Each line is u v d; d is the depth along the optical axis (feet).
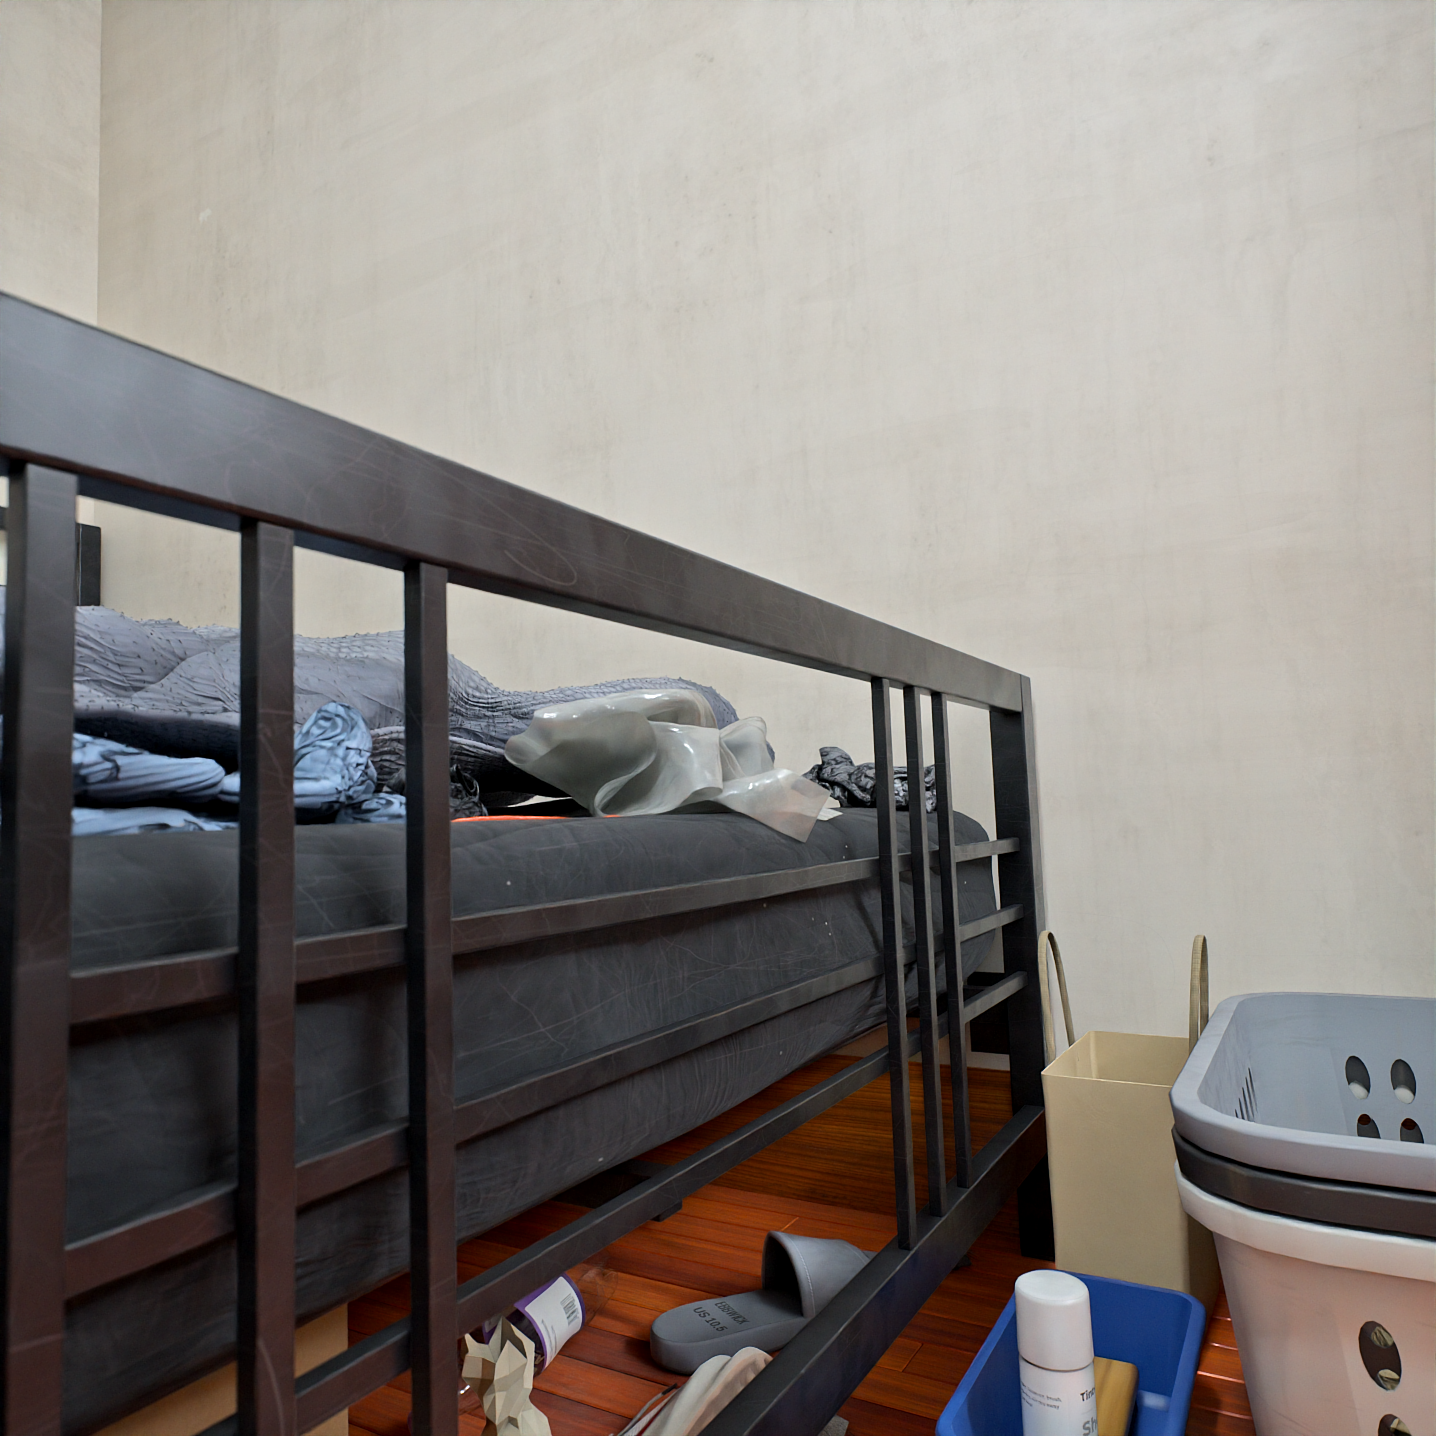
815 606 2.383
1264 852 3.682
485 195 5.806
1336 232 3.676
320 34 6.626
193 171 7.254
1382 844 3.506
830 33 4.753
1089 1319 2.296
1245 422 3.790
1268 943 3.660
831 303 4.673
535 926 1.542
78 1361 1.057
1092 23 4.152
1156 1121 3.016
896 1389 2.976
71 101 7.743
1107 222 4.079
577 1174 1.718
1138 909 3.882
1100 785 3.975
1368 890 3.518
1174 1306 2.854
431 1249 1.280
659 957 1.987
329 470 1.228
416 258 6.061
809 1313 3.250
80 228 7.730
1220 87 3.897
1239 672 3.754
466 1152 1.483
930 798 3.682
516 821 1.807
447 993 1.333
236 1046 1.197
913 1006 3.270
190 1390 2.021
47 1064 0.921
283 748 1.152
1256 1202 2.071
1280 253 3.763
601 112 5.414
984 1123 4.070
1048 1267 3.723
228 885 1.232
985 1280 3.638
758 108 4.927
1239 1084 3.015
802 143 4.795
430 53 6.098
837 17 4.739
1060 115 4.196
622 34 5.372
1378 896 3.503
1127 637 3.955
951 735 4.281
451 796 2.006
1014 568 4.188
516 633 5.510
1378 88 3.635
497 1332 2.471
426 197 6.047
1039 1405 2.270
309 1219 1.260
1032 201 4.235
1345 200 3.668
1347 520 3.610
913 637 2.939
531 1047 1.597
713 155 5.042
